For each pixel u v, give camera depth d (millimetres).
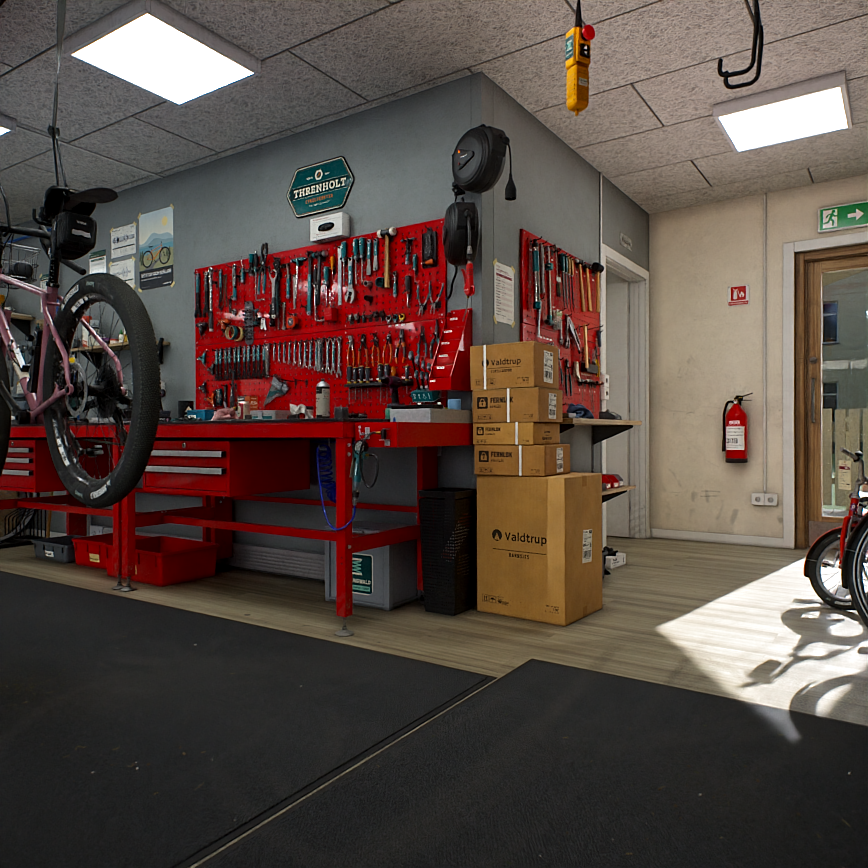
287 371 4132
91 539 4667
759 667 2534
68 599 3580
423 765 1777
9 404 2437
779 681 2393
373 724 2025
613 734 1956
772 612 3301
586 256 4544
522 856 1399
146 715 2103
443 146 3536
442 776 1720
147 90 3468
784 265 5104
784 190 5116
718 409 5369
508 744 1894
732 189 5100
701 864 1376
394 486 3716
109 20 2949
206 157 4474
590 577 3259
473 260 3235
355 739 1928
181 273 4707
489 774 1729
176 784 1691
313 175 4022
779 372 5135
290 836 1471
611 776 1720
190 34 2985
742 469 5276
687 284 5494
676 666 2542
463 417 3272
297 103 3743
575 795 1631
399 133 3690
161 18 2873
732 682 2382
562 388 4178
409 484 3662
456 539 3227
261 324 4236
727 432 5203
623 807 1580
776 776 1724
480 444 3294
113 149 4351
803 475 5087
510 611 3217
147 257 4913
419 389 3550
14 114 3887
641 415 5577
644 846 1433
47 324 2231
